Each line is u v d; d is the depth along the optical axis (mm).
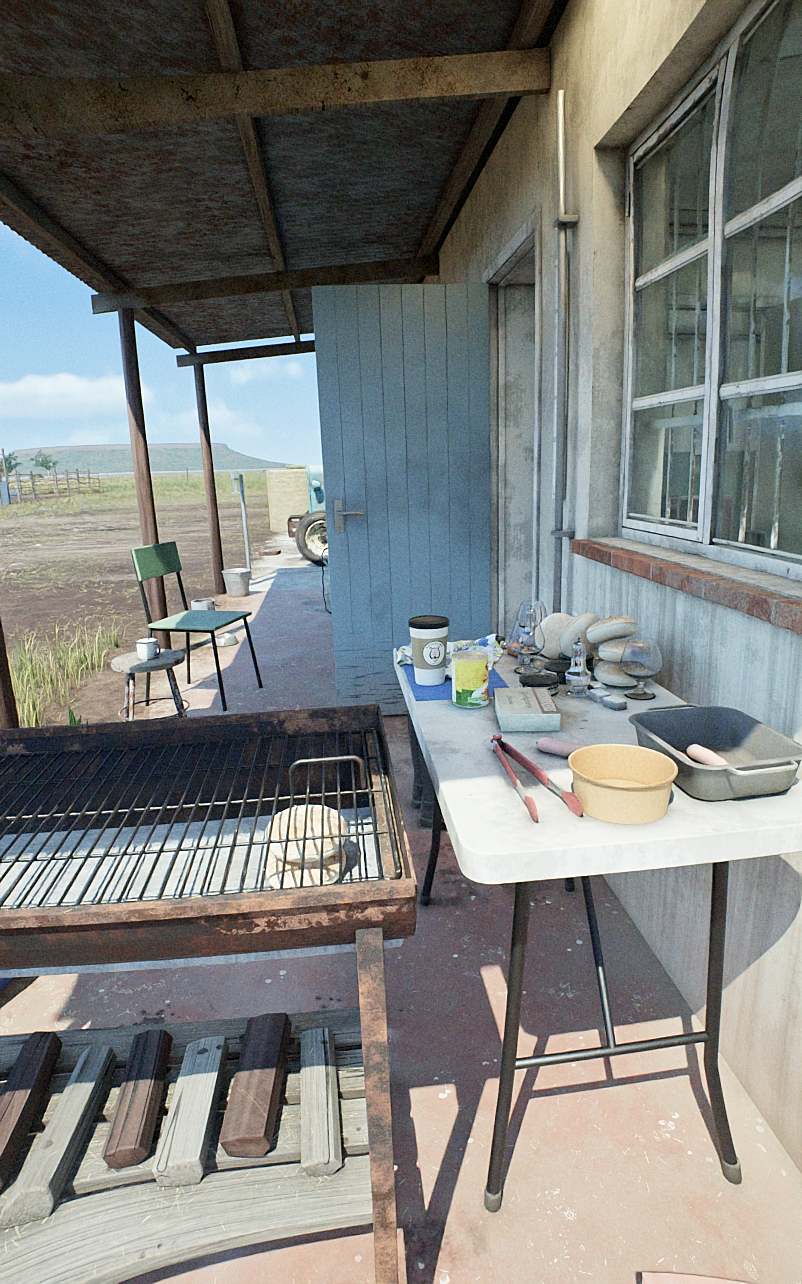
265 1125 1075
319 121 2629
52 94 2044
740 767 994
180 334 6135
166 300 4318
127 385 4375
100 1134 1115
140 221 3422
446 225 4133
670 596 1620
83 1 1926
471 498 3356
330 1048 1252
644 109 1667
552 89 2156
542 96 2254
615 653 1538
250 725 1276
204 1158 1040
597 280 1959
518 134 2550
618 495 2101
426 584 3434
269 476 14018
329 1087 1161
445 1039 1558
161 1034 1278
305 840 889
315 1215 981
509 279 3062
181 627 3707
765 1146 1273
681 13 1421
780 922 1248
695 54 1473
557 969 1764
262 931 754
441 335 3184
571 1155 1264
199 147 2718
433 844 1962
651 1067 1449
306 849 943
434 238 4059
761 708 1288
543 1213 1168
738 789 1019
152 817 1194
